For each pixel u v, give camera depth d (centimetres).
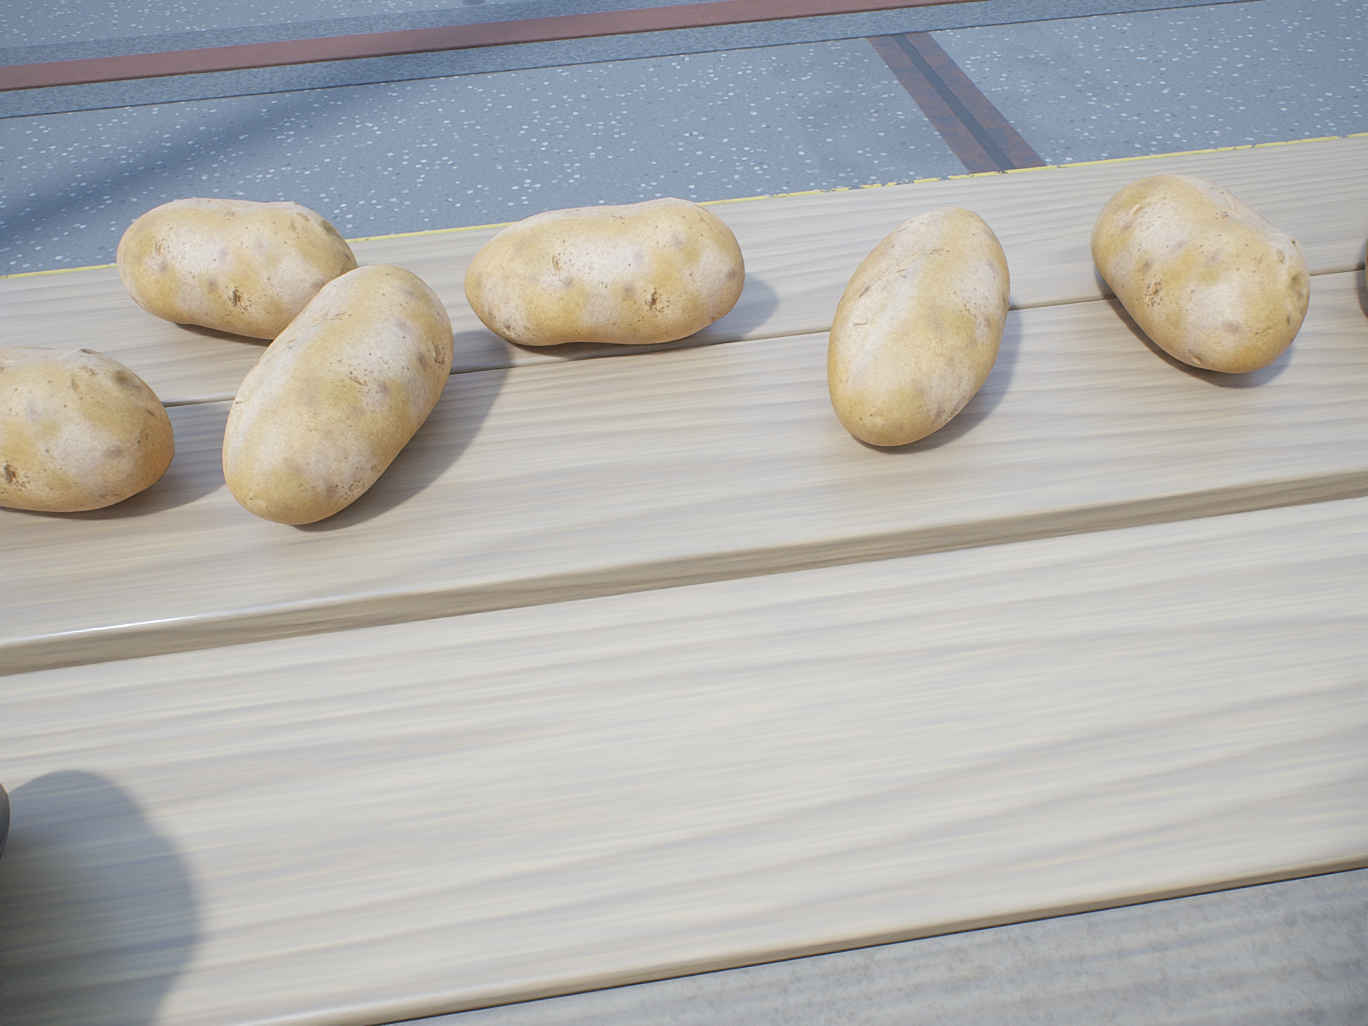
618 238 39.1
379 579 33.7
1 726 30.0
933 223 37.9
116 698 30.6
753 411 39.4
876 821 26.6
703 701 29.6
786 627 31.5
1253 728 28.2
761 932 24.6
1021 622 31.3
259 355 43.6
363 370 34.2
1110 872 25.4
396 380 35.0
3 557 35.2
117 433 33.6
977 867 25.6
